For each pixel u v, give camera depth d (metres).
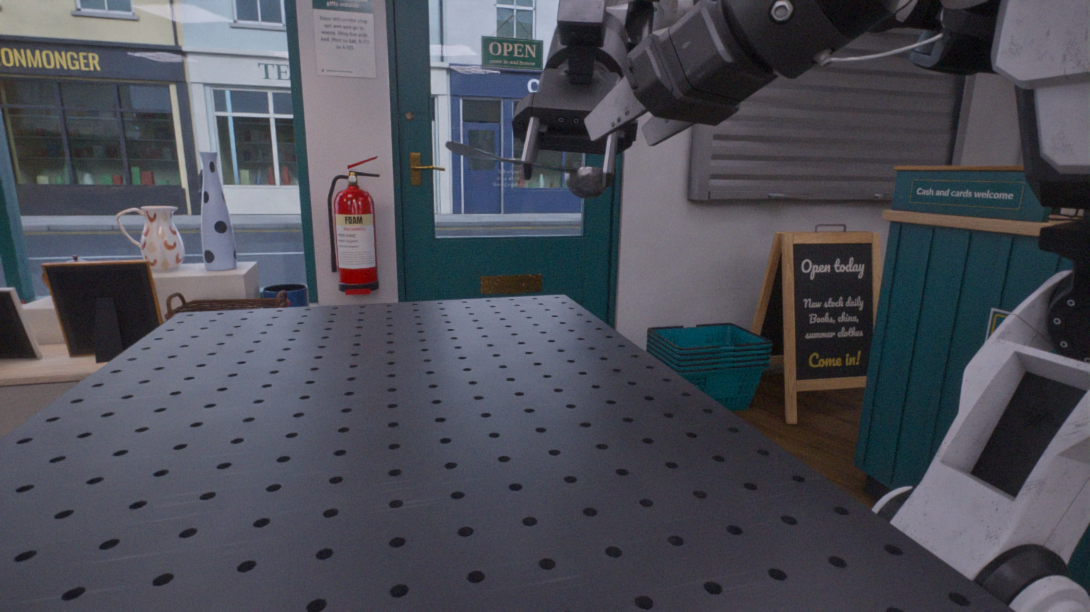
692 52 0.380
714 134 2.449
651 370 0.793
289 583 0.377
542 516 0.455
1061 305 0.637
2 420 1.513
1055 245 0.632
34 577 0.379
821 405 2.505
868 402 1.738
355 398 0.681
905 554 0.416
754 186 2.546
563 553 0.411
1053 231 0.631
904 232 1.597
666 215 2.545
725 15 0.375
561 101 0.539
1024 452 0.629
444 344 0.895
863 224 2.840
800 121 2.559
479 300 1.199
